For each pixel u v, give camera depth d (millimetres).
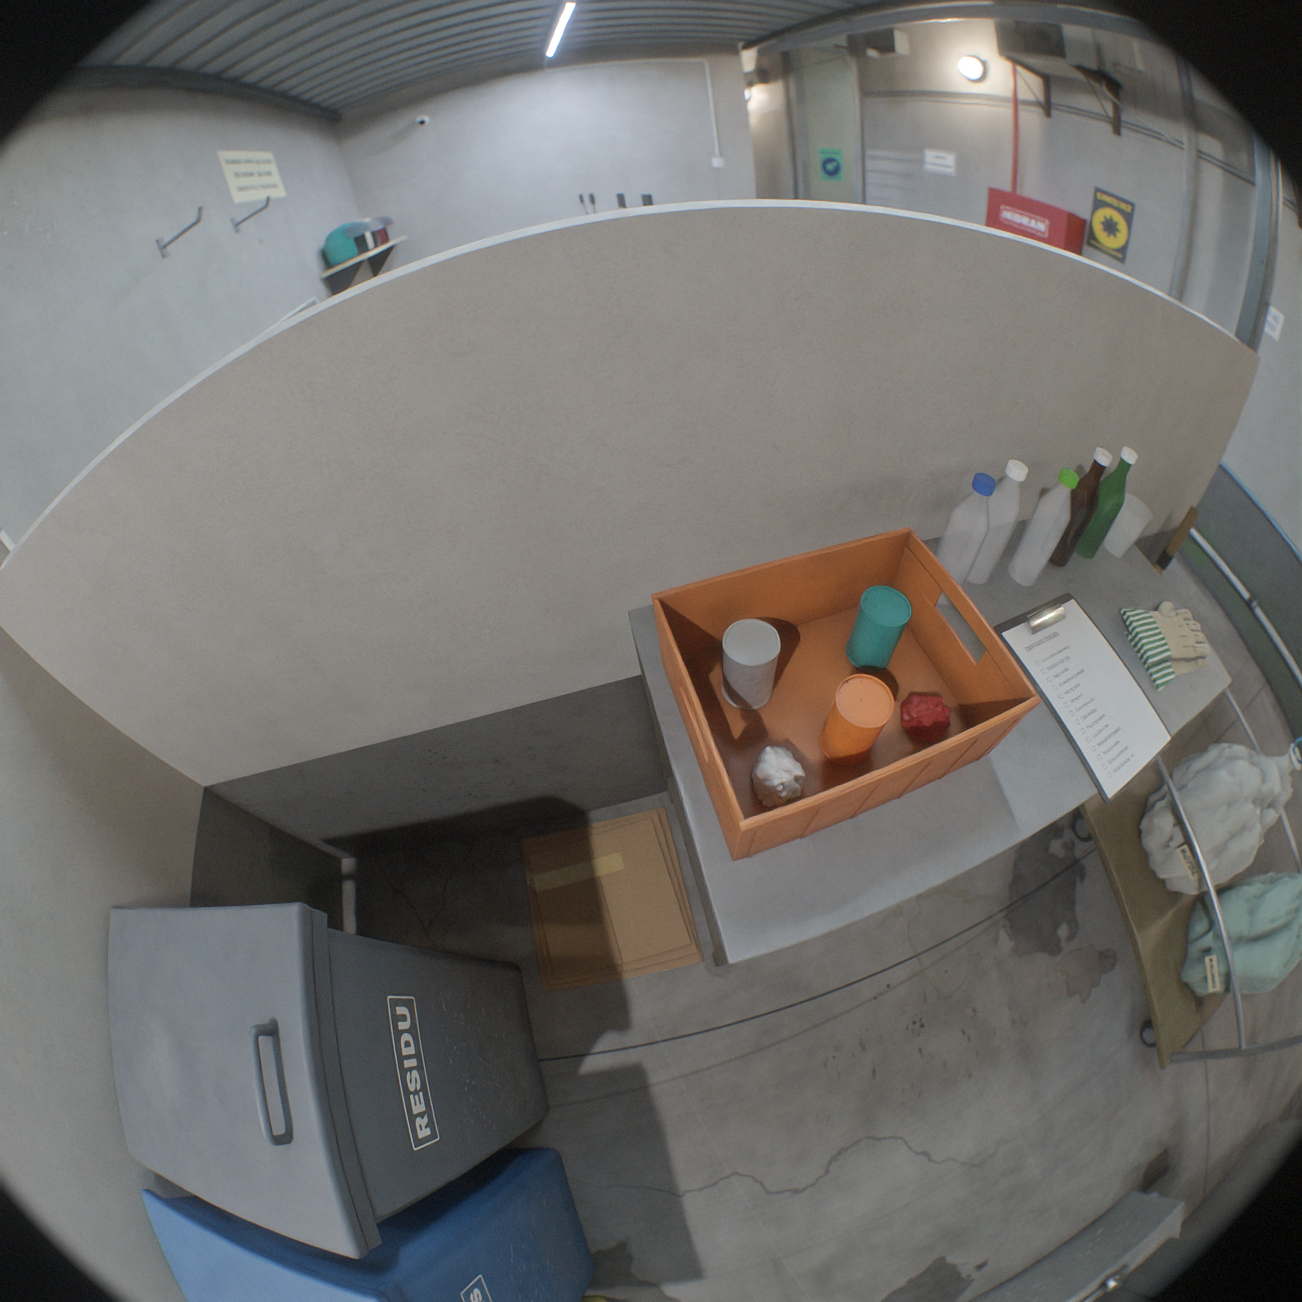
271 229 1238
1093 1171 414
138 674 574
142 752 708
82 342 476
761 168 3900
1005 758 523
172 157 486
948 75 1128
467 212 2526
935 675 602
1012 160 1276
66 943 357
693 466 572
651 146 2337
